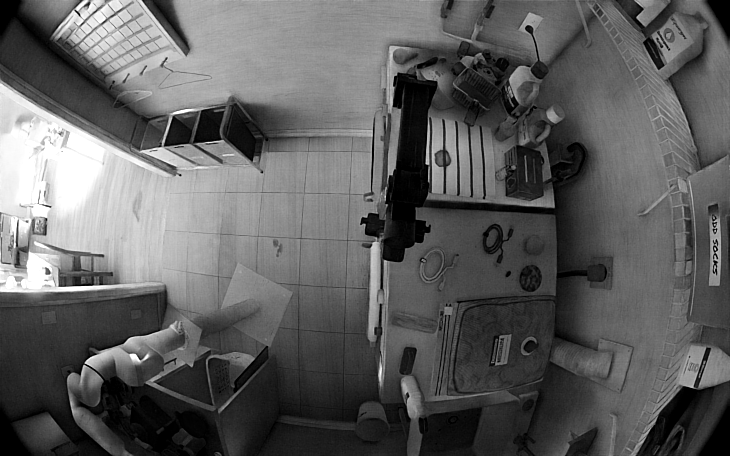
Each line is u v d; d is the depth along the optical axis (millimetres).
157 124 1373
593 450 361
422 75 824
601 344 557
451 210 808
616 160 563
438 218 804
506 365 683
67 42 347
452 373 692
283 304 1699
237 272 1726
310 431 1417
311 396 1613
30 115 1327
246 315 1471
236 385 1049
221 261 1748
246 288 1711
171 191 1824
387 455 1180
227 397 1499
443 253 783
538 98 996
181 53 788
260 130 1706
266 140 1864
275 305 1698
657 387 240
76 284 1283
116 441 272
